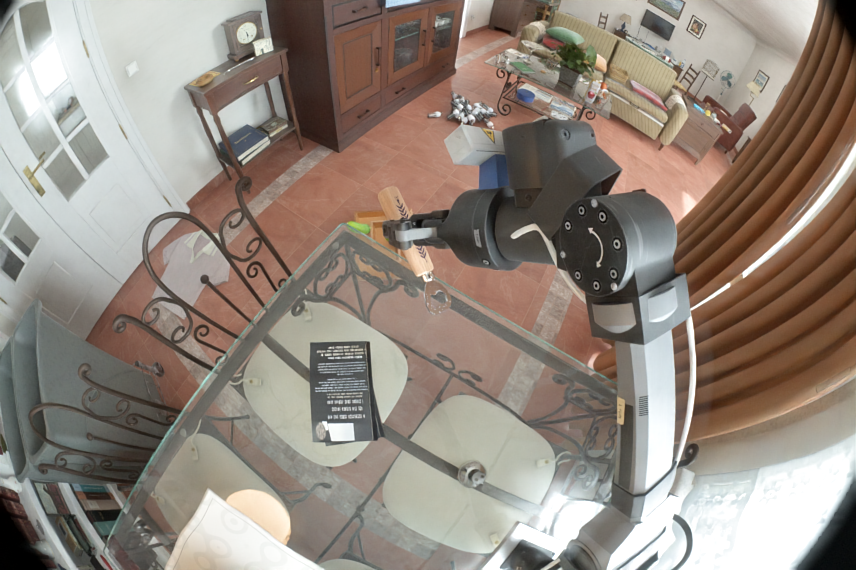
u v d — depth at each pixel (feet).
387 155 6.521
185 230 5.119
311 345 1.601
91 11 1.144
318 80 5.087
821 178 0.724
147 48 2.606
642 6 12.429
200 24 3.203
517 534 1.294
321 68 4.800
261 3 3.938
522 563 1.069
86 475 0.895
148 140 3.663
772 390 0.898
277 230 5.284
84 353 1.842
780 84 5.682
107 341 3.638
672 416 0.431
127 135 3.186
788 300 0.993
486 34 12.298
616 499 0.458
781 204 1.348
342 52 4.764
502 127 7.530
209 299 4.448
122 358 3.568
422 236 0.925
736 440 1.214
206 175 5.378
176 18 2.708
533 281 5.152
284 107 6.339
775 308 1.123
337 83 5.169
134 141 3.368
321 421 1.395
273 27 4.426
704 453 1.507
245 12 3.806
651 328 0.418
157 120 3.631
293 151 6.447
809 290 0.782
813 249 0.796
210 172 5.440
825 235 0.661
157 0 2.137
